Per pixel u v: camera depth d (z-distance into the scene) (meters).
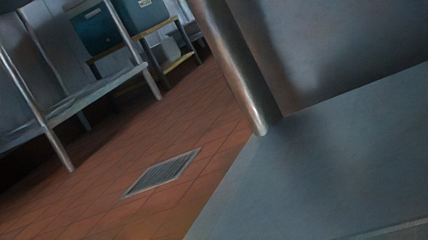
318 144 0.476
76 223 1.639
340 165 0.411
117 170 2.055
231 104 2.194
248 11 0.683
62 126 3.432
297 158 0.468
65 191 2.147
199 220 0.489
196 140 1.902
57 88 3.519
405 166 0.359
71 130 3.490
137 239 1.265
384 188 0.344
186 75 3.898
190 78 3.625
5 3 2.980
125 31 3.257
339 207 0.349
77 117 3.583
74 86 3.671
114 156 2.342
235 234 0.385
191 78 3.599
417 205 0.307
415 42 0.645
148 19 3.689
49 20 3.686
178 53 3.983
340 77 0.683
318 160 0.441
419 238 0.124
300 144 0.498
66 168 2.477
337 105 0.556
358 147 0.427
